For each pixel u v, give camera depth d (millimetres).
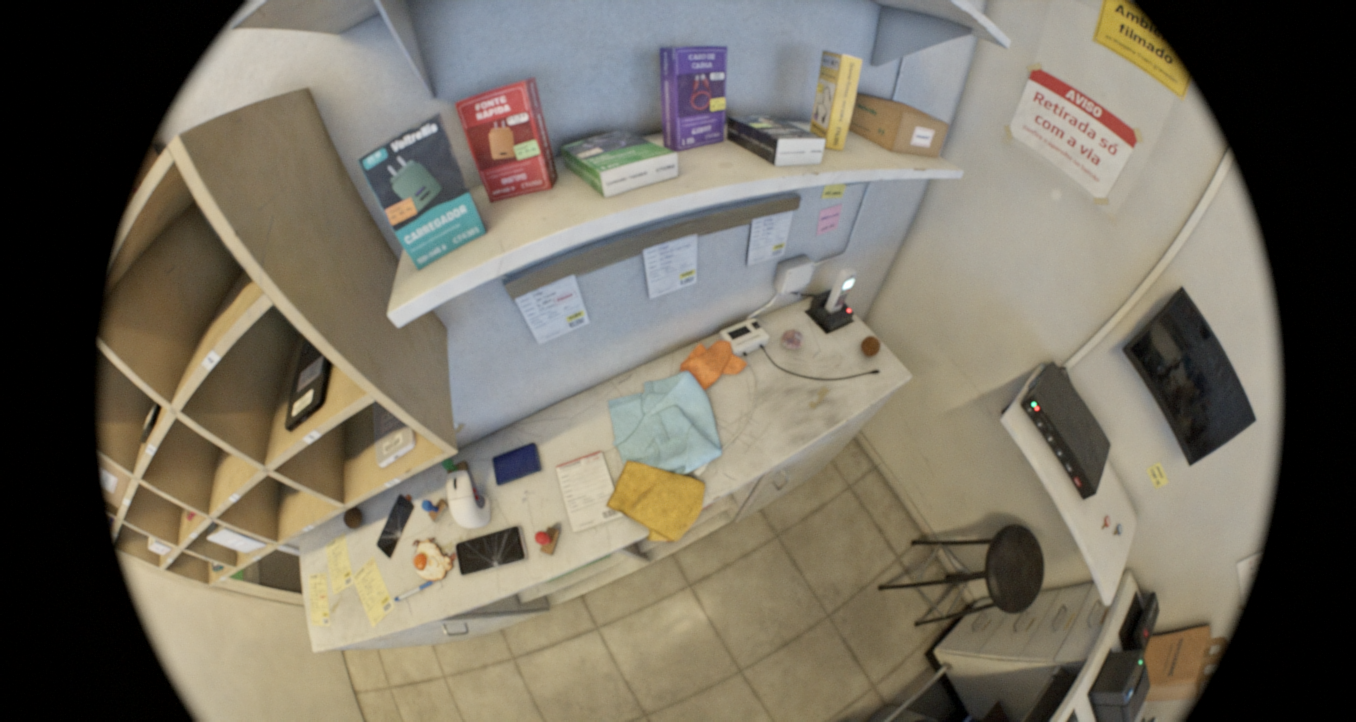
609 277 568
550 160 281
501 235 251
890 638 1127
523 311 518
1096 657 273
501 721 920
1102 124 204
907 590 1238
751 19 279
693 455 661
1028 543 706
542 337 584
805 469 1092
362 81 145
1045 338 607
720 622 1230
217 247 114
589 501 634
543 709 983
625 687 1071
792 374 796
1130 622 270
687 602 1279
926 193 772
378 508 601
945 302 900
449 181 198
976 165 577
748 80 366
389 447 332
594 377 763
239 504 191
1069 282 482
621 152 277
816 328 875
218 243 114
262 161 77
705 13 258
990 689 656
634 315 673
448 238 233
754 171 306
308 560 491
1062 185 386
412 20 125
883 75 408
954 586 1211
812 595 1273
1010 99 376
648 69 307
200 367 81
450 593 520
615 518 617
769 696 1040
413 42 136
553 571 564
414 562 526
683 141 329
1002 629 742
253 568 678
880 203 734
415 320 351
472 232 244
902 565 1306
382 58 140
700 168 309
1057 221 446
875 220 786
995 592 657
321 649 371
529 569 563
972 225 687
